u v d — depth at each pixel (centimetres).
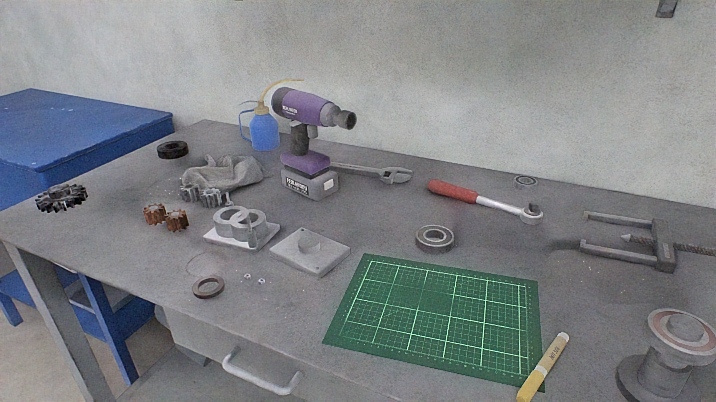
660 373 52.7
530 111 102.5
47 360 169.3
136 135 136.3
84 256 83.2
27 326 184.7
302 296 72.7
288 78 127.5
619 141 97.2
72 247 85.8
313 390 69.7
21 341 177.7
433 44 105.1
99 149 126.4
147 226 91.6
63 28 160.0
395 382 58.2
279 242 83.1
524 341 63.3
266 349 70.1
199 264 80.5
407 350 62.4
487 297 71.2
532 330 65.1
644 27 85.9
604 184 102.8
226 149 124.9
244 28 126.2
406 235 87.0
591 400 55.4
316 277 76.1
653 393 54.3
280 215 94.3
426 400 55.9
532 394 54.6
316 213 94.7
